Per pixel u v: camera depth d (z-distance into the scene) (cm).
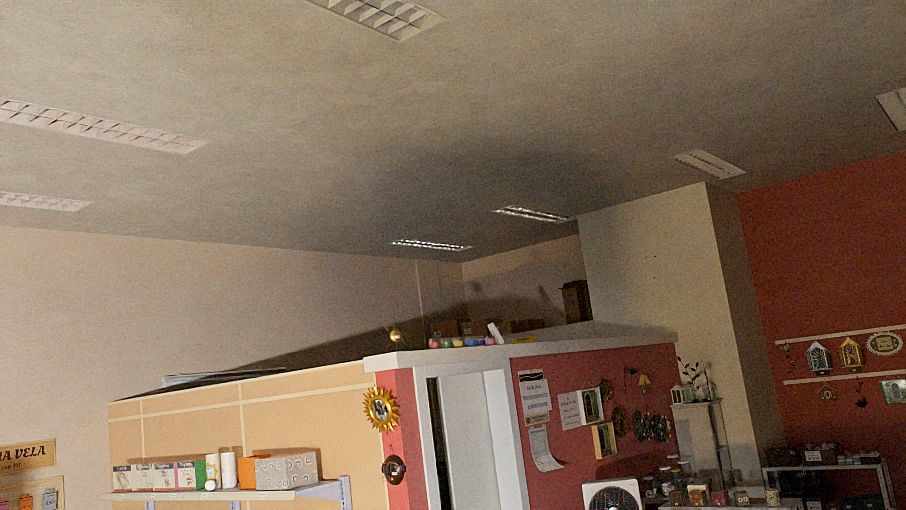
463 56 345.8
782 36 369.8
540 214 720.7
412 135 445.4
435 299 891.1
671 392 636.1
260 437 437.8
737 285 677.7
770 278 713.3
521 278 893.8
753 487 622.3
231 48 309.6
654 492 550.0
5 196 464.5
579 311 741.1
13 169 416.7
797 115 504.5
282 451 424.4
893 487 638.5
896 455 638.6
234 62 322.5
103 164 427.2
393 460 364.2
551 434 475.4
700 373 656.6
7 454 494.0
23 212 498.9
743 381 633.0
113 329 571.2
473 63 354.9
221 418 463.5
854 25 367.6
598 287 725.2
